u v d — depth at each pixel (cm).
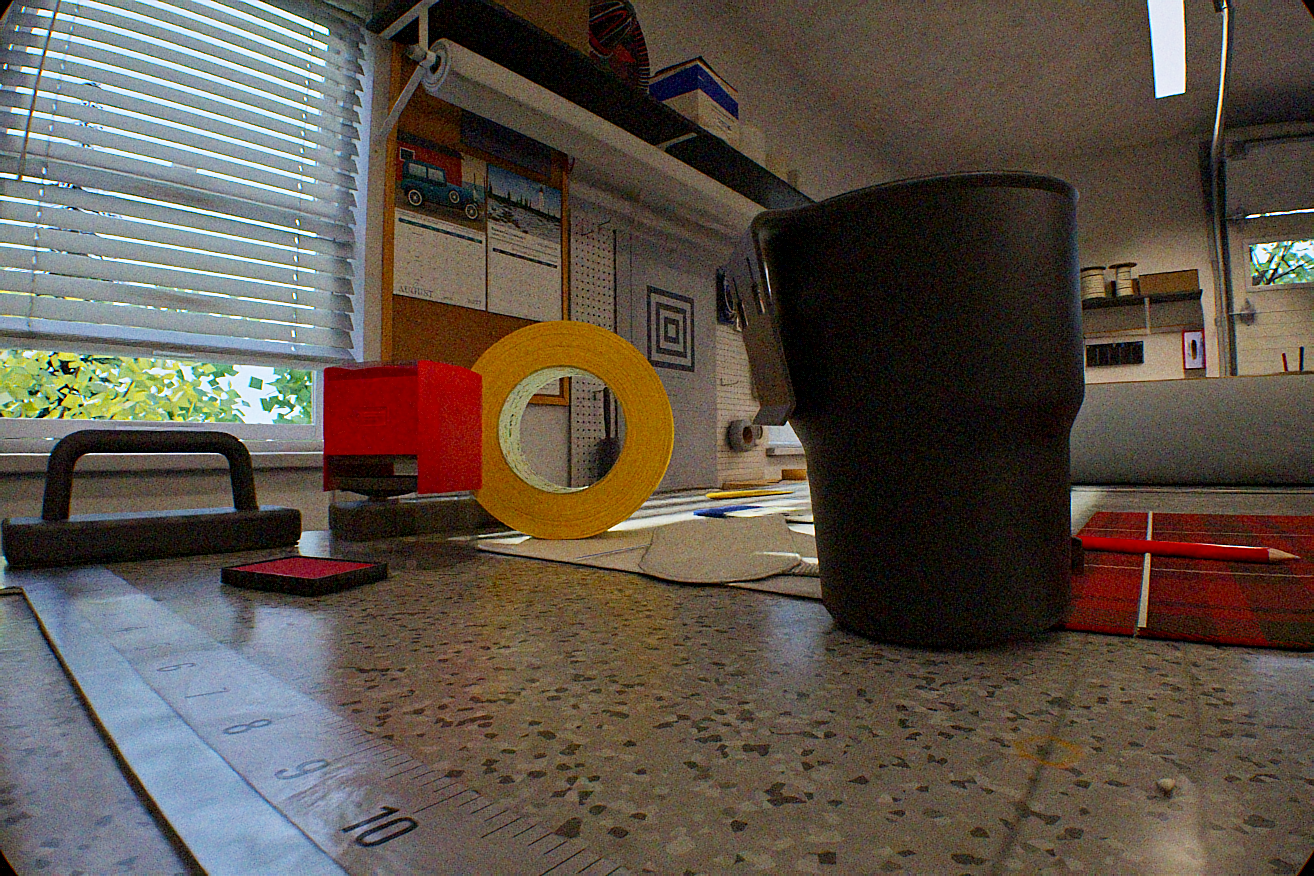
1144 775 10.1
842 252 17.3
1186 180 396.2
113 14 115.2
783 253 19.2
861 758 11.6
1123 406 84.2
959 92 365.0
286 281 145.2
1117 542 31.4
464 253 178.5
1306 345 349.7
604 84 188.0
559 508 39.7
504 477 39.9
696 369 259.4
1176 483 82.5
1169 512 50.2
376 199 159.8
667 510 59.7
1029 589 17.1
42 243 107.7
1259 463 73.9
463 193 178.6
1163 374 407.7
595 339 39.8
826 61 338.7
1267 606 19.3
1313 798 8.2
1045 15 287.6
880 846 8.8
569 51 171.0
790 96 338.5
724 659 17.5
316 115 151.8
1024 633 17.2
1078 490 76.2
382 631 20.2
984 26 300.7
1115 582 24.6
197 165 129.6
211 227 132.5
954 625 17.2
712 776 11.1
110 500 115.1
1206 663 15.2
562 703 14.5
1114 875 7.6
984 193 15.9
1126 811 9.1
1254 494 64.0
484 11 152.2
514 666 17.0
